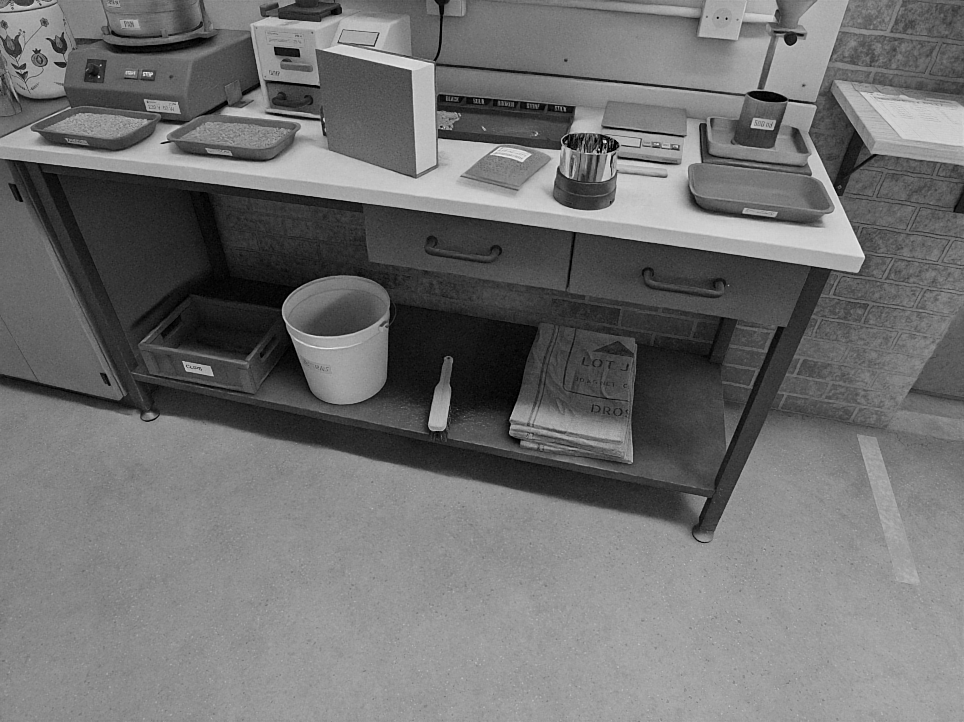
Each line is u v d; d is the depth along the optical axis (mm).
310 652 1378
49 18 1440
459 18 1498
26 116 1440
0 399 1968
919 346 1743
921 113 1211
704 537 1616
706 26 1346
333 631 1417
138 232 1816
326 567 1543
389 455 1829
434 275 2009
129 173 1265
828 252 1012
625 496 1732
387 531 1629
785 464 1831
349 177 1187
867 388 1874
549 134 1373
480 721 1276
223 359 1656
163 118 1386
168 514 1650
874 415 1929
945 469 1823
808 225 1080
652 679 1347
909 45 1304
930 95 1317
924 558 1587
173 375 1754
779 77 1406
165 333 1929
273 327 1768
